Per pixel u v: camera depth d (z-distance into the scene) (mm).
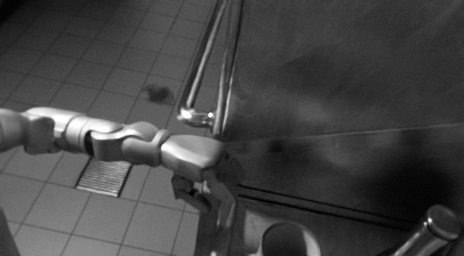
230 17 452
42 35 2291
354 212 704
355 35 443
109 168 1740
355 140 562
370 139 555
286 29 451
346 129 554
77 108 1954
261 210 711
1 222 459
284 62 485
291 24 445
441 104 495
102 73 2146
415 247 543
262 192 703
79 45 2277
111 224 1571
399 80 478
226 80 522
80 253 1477
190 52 2374
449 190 617
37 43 2238
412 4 406
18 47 2194
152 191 1697
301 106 535
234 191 550
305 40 458
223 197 542
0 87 1977
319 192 675
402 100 500
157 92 2104
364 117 532
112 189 1675
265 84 516
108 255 1486
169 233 1579
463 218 666
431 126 520
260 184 685
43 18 2399
